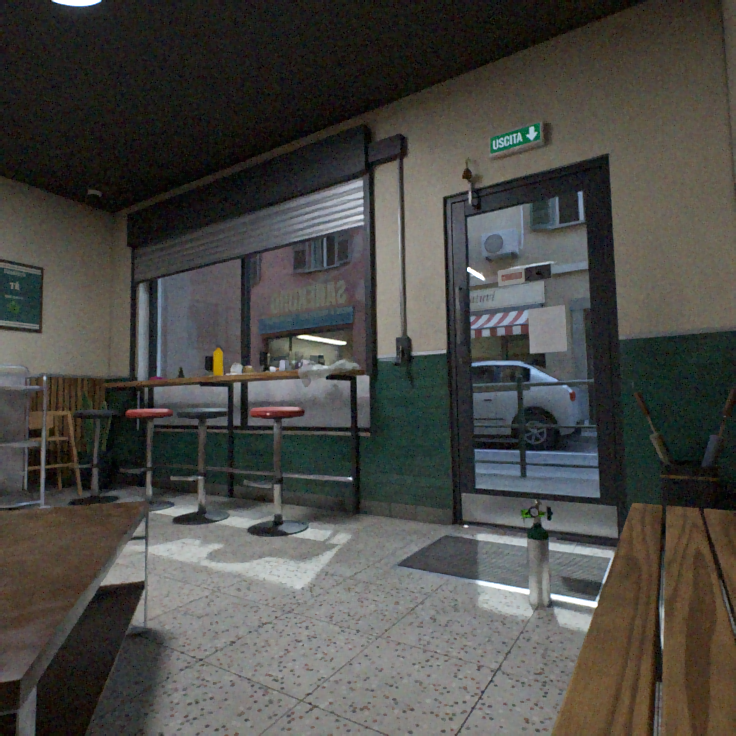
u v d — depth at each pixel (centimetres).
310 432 370.3
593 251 272.5
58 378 475.7
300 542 272.3
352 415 344.6
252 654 150.4
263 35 280.8
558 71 284.2
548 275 285.3
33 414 413.5
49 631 72.3
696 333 241.4
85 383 497.3
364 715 119.9
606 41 271.0
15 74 309.6
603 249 269.8
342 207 358.0
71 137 382.4
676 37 252.9
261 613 180.0
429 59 302.8
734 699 50.3
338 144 355.4
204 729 115.8
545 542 183.1
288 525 301.9
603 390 266.2
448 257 319.2
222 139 389.2
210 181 446.8
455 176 315.9
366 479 340.3
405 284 331.8
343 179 357.4
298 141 391.0
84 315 500.6
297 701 126.1
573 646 151.7
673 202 249.9
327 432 361.8
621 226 262.3
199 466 336.5
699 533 112.3
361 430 358.7
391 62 304.8
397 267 335.8
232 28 275.1
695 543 104.6
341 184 361.5
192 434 442.1
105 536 125.6
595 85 272.9
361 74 315.4
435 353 316.6
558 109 283.1
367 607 183.6
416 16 269.0
